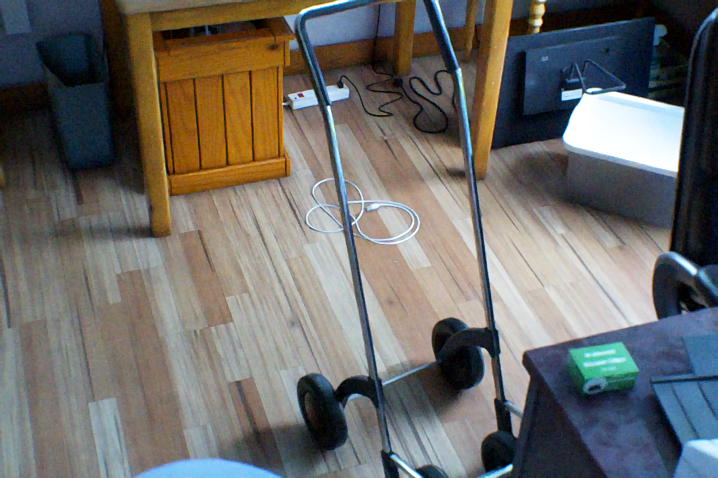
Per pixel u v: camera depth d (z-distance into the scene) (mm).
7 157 3194
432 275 2837
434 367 2566
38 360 2538
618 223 3051
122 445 2343
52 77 3165
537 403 1600
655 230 3032
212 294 2744
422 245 2937
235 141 3045
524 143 3366
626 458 1420
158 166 2767
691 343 1548
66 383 2483
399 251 2913
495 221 3037
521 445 1681
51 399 2442
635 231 3025
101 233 2926
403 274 2836
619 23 3280
